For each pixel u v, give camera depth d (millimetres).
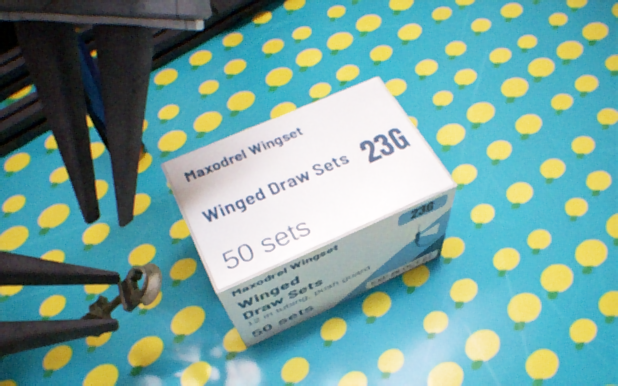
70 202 593
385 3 710
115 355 514
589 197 568
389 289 531
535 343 501
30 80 666
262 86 655
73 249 566
